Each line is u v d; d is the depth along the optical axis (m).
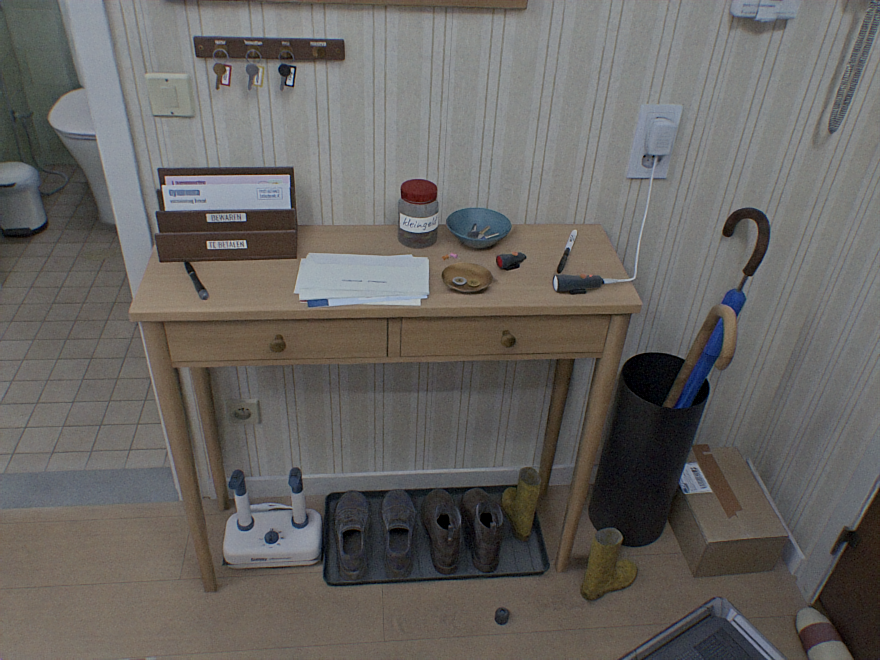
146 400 2.329
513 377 1.904
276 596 1.820
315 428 1.939
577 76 1.467
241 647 1.714
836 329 1.763
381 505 2.015
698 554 1.890
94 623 1.742
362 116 1.471
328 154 1.510
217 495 1.978
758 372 1.978
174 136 1.458
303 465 2.013
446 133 1.508
